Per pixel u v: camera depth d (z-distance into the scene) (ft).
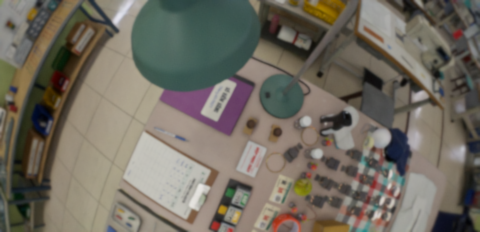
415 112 5.113
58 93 4.539
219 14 0.644
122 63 5.429
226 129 2.048
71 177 4.565
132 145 4.868
